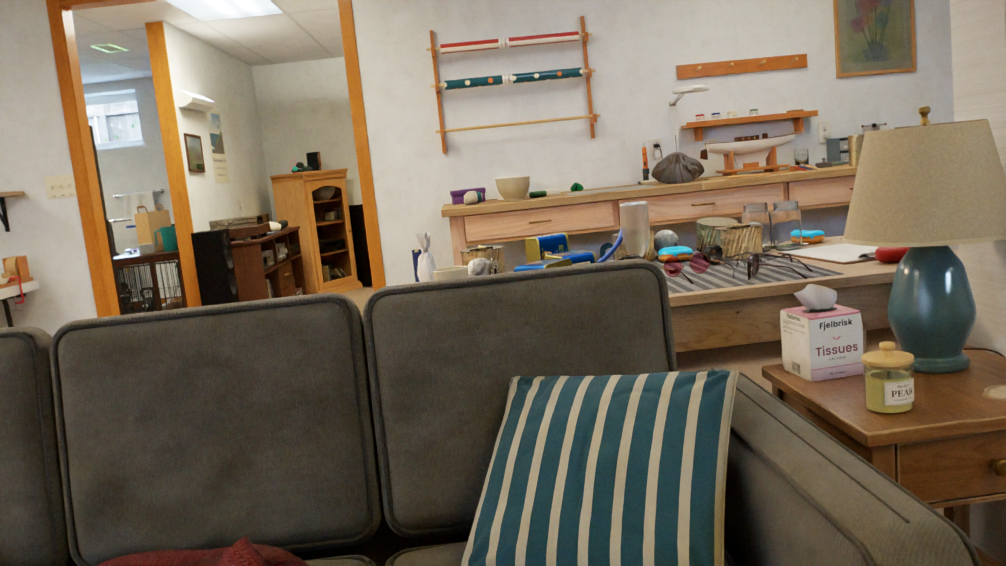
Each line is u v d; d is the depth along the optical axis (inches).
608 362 59.81
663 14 168.67
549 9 167.17
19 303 158.63
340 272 328.91
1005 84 61.26
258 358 58.90
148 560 50.32
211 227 253.43
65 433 59.31
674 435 49.09
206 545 58.42
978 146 56.31
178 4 210.28
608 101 170.39
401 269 172.48
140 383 58.25
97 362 58.34
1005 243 63.43
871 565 35.57
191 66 249.95
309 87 330.93
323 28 265.18
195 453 58.78
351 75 166.07
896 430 50.44
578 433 50.67
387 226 171.10
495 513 49.64
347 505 58.97
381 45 166.13
